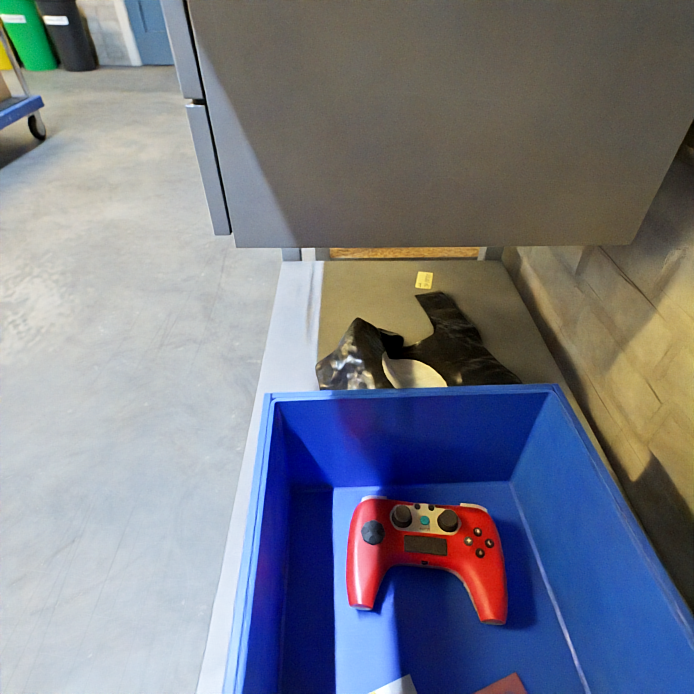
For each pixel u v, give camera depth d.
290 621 0.436
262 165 0.411
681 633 0.289
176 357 0.977
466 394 0.439
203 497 0.725
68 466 0.770
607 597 0.364
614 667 0.361
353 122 0.388
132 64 3.414
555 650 0.420
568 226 0.456
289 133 0.393
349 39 0.349
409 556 0.447
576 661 0.413
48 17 3.000
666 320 0.528
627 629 0.342
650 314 0.553
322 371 0.650
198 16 0.339
